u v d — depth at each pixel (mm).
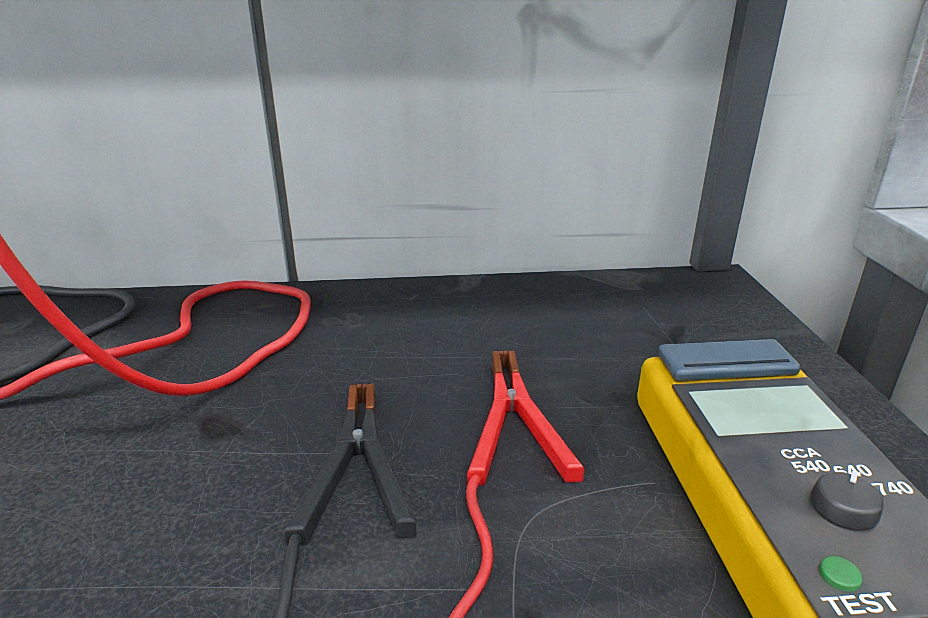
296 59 481
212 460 354
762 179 560
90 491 334
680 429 330
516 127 520
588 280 550
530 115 516
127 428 378
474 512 310
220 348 455
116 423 382
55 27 457
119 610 273
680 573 290
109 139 496
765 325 484
